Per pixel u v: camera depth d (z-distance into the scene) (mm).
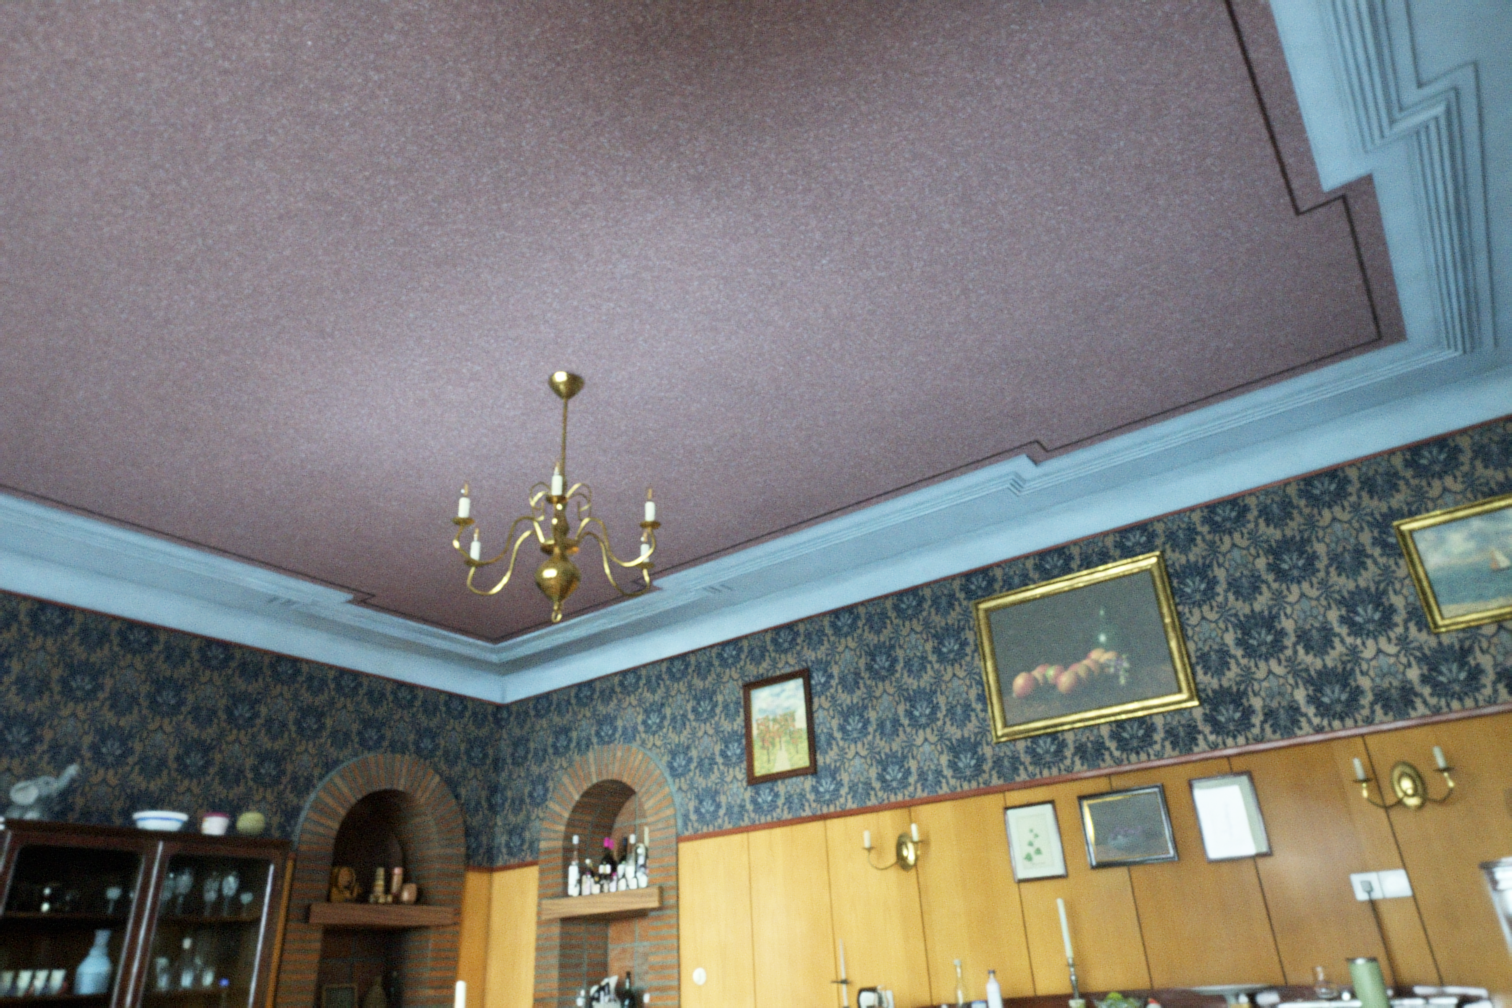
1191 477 4332
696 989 4988
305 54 2231
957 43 2295
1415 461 3862
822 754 5025
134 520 4263
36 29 2140
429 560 4811
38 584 4586
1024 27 2265
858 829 4746
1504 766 3377
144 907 4131
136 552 4463
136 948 4063
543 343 3263
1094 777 4166
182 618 5075
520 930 5838
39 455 3736
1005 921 4195
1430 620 3634
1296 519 4051
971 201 2767
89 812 4483
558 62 2285
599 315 3144
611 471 4088
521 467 4017
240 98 2328
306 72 2273
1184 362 3570
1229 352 3526
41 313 2993
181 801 4814
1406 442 3902
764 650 5467
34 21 2122
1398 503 3849
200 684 5053
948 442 4015
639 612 5536
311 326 3118
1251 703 3925
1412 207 2862
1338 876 3553
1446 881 3368
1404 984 3344
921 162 2625
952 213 2807
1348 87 2431
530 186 2629
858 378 3553
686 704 5674
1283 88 2464
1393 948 3393
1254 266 3094
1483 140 2649
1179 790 3960
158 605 4985
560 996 5500
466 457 3920
